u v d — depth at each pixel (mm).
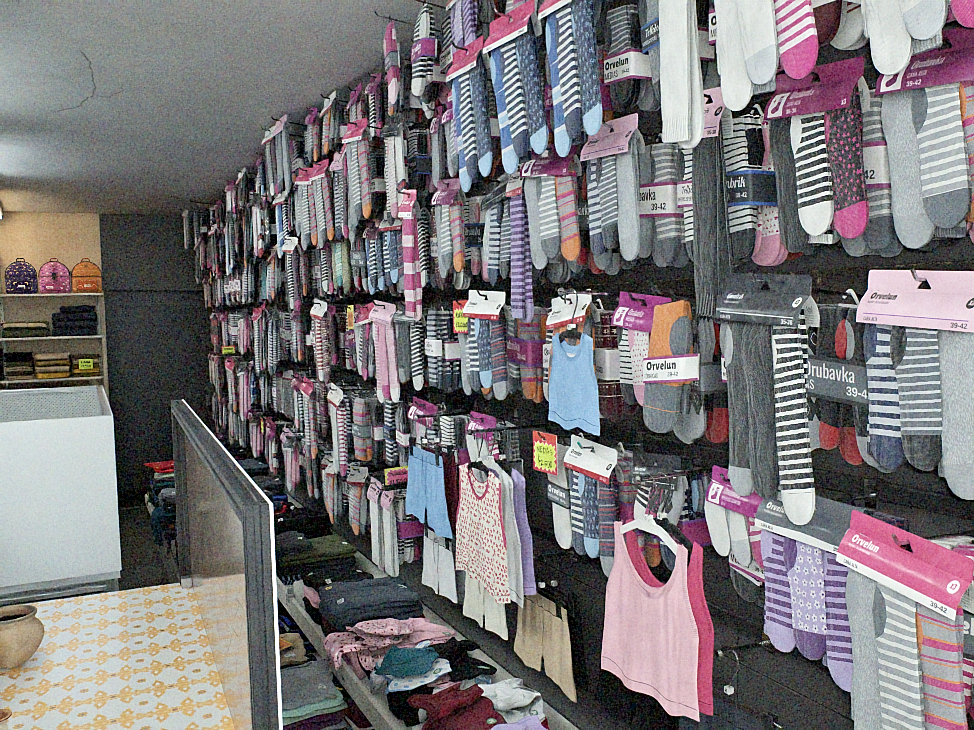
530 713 2183
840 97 1217
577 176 1971
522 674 2594
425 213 2713
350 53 3014
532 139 1822
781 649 1365
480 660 2520
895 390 1131
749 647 1568
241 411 5261
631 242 1629
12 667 2347
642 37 1557
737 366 1318
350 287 3537
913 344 1095
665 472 1680
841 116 1232
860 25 1267
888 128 1173
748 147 1432
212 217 6728
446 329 2615
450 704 2146
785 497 1223
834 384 1321
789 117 1334
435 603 3215
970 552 1111
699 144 1442
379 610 2927
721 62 1290
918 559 1050
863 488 1386
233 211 5646
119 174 5425
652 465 1719
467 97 2070
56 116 3825
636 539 1655
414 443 2643
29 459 3368
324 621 3000
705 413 1557
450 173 2566
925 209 1112
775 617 1371
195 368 7973
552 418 1899
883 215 1231
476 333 2277
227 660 2059
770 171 1431
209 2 2483
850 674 1248
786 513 1224
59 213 7270
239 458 5617
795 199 1329
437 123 2629
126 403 7712
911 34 1045
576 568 2278
